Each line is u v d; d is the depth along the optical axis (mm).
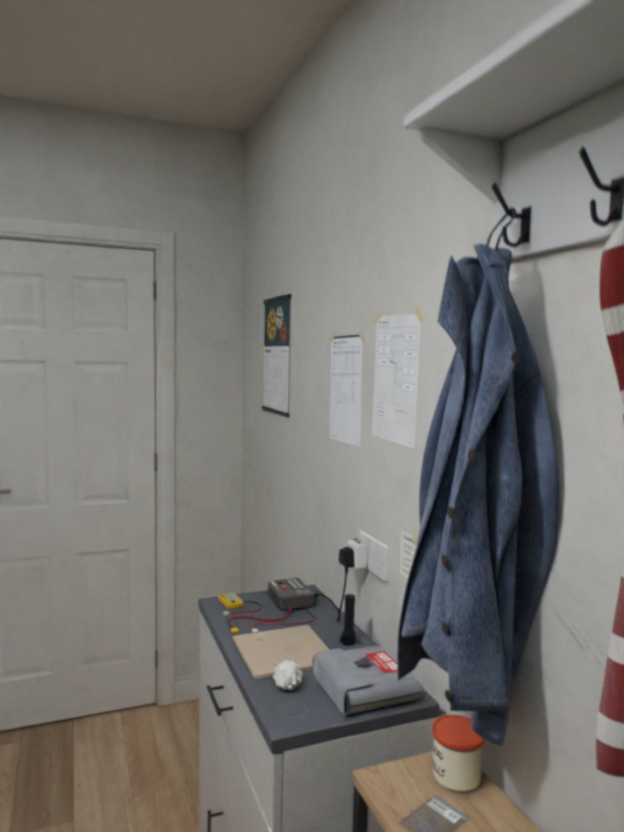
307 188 1961
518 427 1006
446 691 961
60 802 2138
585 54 754
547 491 956
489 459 995
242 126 2556
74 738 2492
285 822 1156
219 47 1906
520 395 995
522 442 1005
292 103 2077
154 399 2609
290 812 1157
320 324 1879
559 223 934
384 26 1472
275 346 2281
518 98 883
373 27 1524
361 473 1629
